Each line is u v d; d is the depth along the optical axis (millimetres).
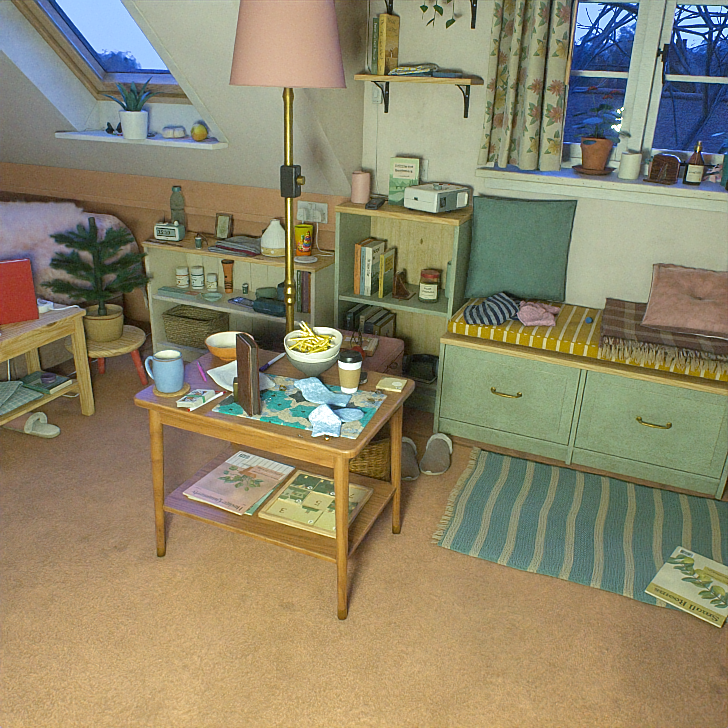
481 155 2601
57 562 1926
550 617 1797
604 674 1623
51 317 2510
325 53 1797
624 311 2570
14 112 3154
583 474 2446
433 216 2551
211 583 1874
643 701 1552
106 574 1889
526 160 2516
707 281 2437
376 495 1987
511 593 1878
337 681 1583
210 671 1595
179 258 3363
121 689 1536
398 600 1839
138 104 2795
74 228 2993
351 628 1739
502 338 2465
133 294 3748
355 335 2688
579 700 1552
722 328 2286
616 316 2504
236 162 2979
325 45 1793
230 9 2112
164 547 1963
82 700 1503
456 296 2677
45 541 2009
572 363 2370
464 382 2578
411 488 2347
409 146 2835
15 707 1476
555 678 1609
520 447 2604
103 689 1533
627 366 2344
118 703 1500
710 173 2552
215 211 3256
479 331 2492
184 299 3172
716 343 2284
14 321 2444
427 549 2045
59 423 2681
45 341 2477
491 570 1965
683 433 2308
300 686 1565
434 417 2688
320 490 1978
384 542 2069
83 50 2943
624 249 2633
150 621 1734
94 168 3458
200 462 2453
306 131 2604
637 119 2648
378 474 2216
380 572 1942
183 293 3172
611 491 2351
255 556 1987
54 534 2042
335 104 2615
